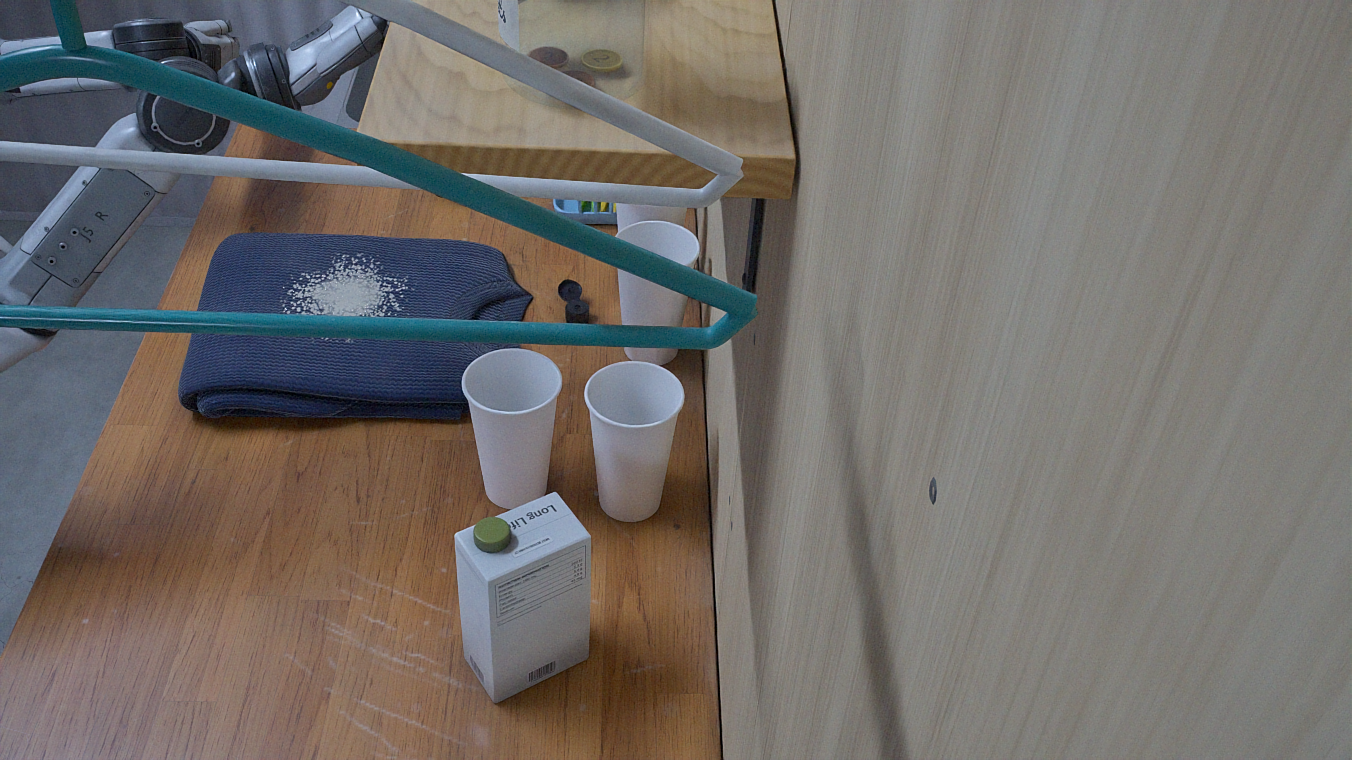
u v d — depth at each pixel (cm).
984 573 35.3
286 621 116.1
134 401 135.6
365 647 114.5
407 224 161.3
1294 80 19.9
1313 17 19.4
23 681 110.1
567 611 108.6
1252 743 20.6
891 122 49.1
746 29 83.5
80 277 108.3
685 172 73.1
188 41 147.8
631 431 117.5
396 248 150.7
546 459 125.0
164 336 143.3
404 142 71.5
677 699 112.4
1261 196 20.8
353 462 130.9
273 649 113.8
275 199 163.6
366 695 110.9
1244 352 21.2
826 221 63.6
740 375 104.0
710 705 112.1
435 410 135.1
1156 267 24.7
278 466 129.9
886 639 47.3
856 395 54.4
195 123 105.9
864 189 54.1
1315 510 18.9
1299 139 19.7
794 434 72.5
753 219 90.8
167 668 111.8
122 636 114.0
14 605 226.9
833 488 59.3
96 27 278.8
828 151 63.6
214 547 121.9
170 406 135.3
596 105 51.5
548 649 110.3
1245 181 21.3
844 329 57.7
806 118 71.5
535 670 111.1
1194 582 22.7
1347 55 18.5
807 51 71.9
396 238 152.4
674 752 108.5
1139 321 25.4
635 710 111.3
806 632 66.1
